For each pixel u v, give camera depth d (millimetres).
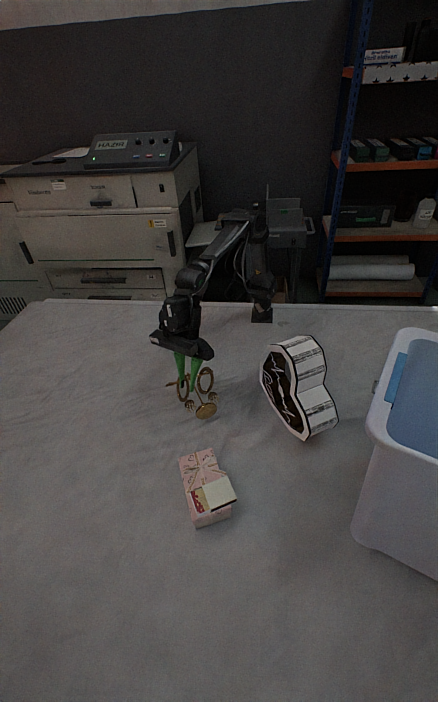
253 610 569
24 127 2323
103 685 510
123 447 833
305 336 779
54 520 705
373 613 557
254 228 876
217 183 2431
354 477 738
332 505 695
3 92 2201
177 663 524
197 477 706
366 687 492
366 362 1013
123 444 839
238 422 870
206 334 1166
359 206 2169
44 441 860
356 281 2548
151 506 715
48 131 2324
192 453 751
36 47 2030
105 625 565
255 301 1162
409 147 1853
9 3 1913
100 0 1866
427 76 1622
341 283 2538
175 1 1837
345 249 2654
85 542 668
